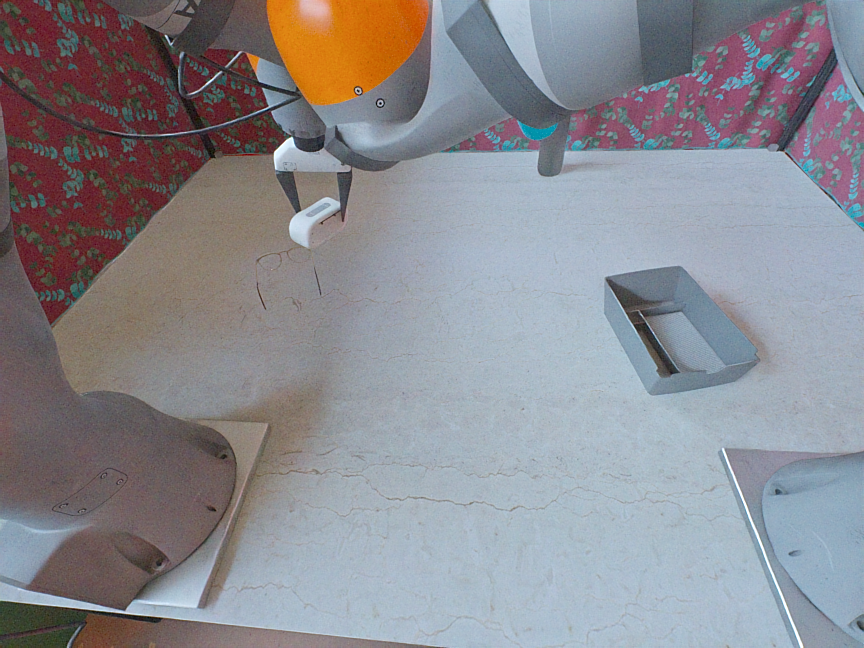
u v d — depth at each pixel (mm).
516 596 535
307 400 752
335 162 706
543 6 211
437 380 765
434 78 291
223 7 373
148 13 355
